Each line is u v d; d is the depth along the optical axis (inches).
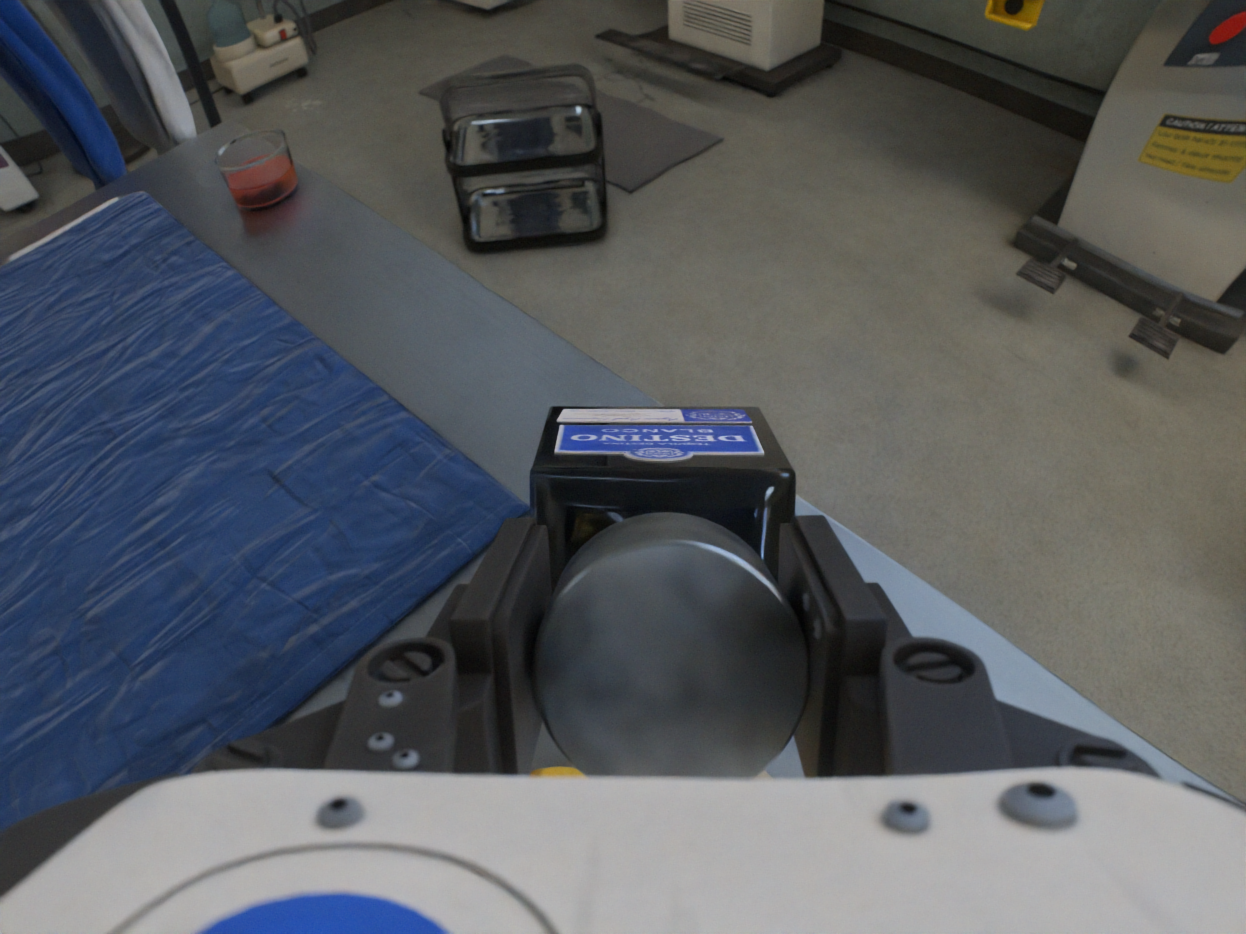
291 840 2.02
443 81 117.48
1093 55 90.43
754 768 4.20
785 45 106.24
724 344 74.76
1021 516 59.57
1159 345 62.74
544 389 23.58
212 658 18.14
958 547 58.24
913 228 85.08
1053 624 53.32
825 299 78.05
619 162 97.77
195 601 19.26
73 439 23.47
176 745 16.67
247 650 18.22
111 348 26.33
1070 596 54.61
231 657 18.12
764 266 82.23
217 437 22.99
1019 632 53.24
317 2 137.67
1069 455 63.07
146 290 28.45
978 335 73.25
